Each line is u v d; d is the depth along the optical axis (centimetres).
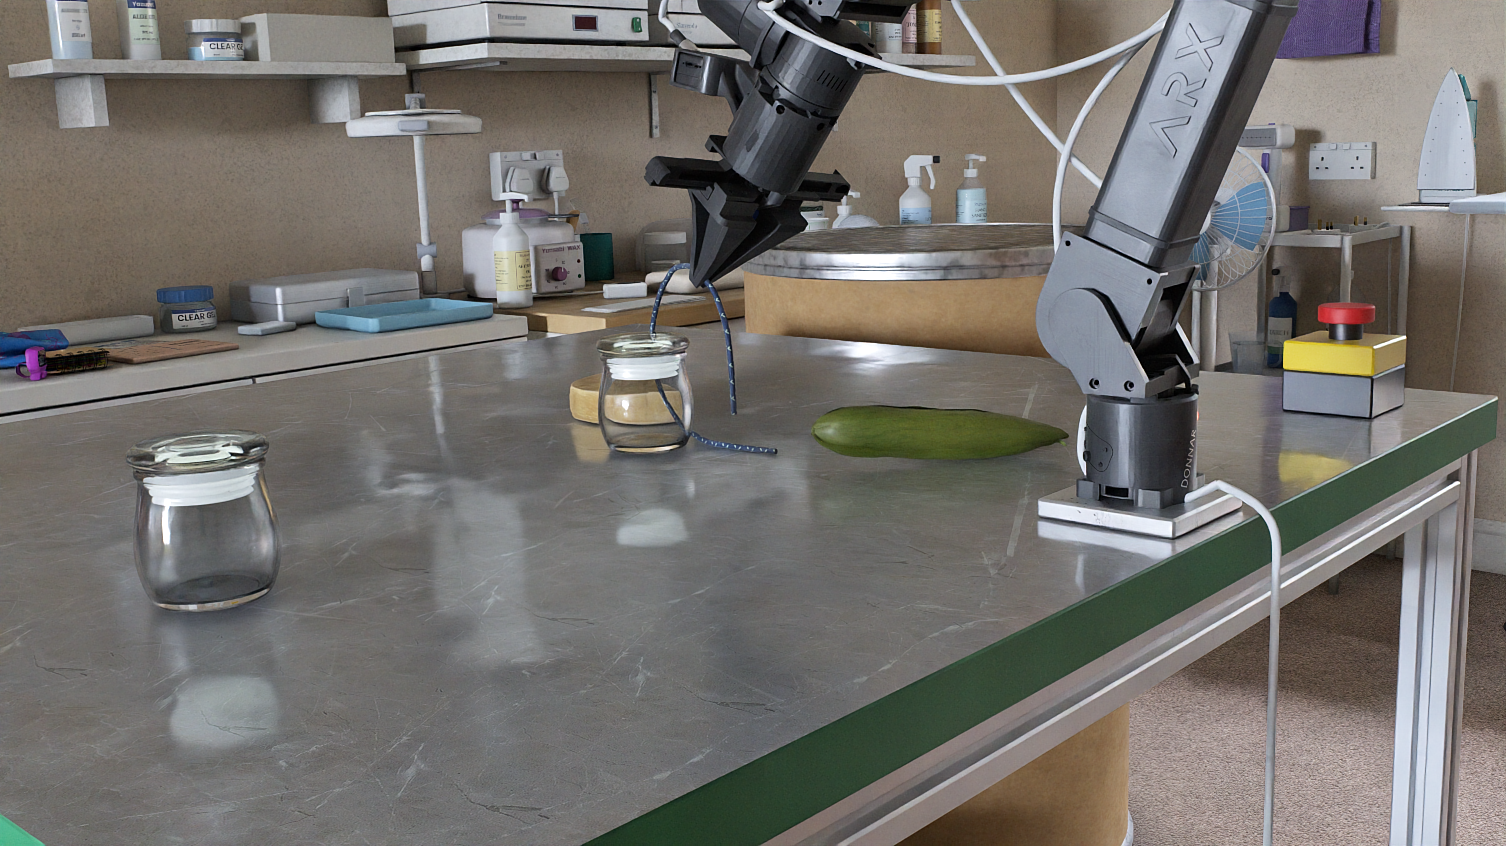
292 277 232.7
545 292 244.2
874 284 189.1
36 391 172.4
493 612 71.0
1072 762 203.5
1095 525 82.3
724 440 109.4
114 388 179.0
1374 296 354.5
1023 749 69.1
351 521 89.4
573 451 107.4
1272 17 74.8
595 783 51.7
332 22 226.0
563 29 239.6
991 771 67.2
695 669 62.4
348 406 129.6
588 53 241.3
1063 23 399.5
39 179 212.3
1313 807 230.4
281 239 240.8
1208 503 82.1
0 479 104.7
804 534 82.9
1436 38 335.9
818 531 83.4
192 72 209.7
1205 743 255.4
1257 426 107.8
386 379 144.0
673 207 303.9
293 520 90.1
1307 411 111.8
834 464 100.2
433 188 261.1
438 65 244.5
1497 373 338.3
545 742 55.4
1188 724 263.7
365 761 54.2
